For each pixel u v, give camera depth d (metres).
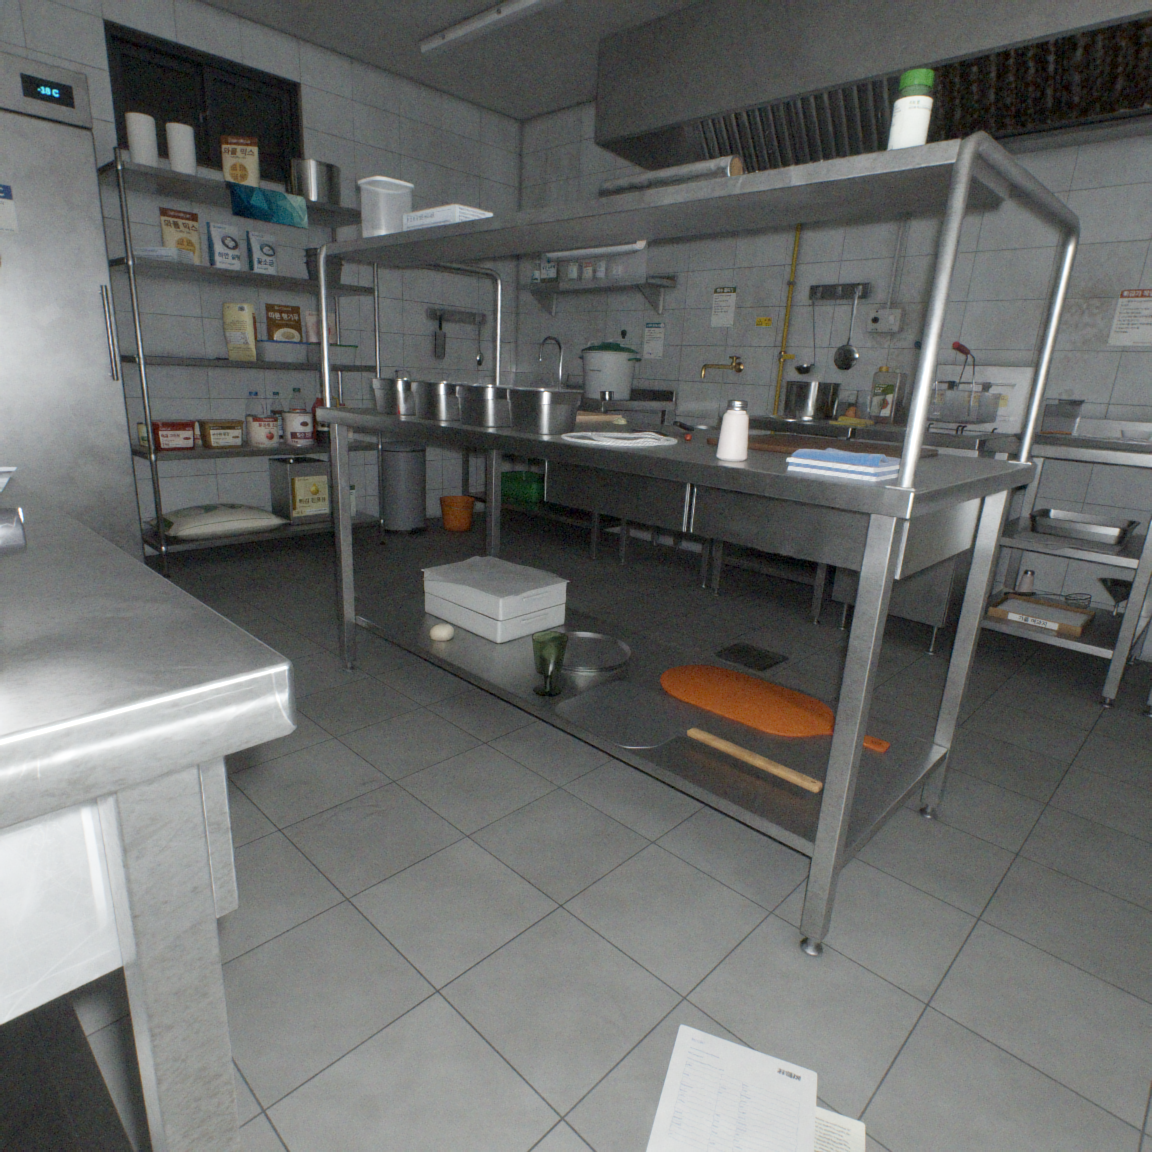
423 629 2.325
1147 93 2.515
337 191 3.645
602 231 1.558
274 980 1.229
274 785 1.788
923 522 1.326
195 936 0.387
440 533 4.543
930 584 2.785
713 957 1.323
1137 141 2.671
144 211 3.381
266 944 1.304
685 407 4.249
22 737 0.282
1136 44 2.429
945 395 3.150
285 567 3.647
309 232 3.944
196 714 0.329
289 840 1.588
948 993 1.269
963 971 1.319
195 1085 0.408
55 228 2.561
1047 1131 1.040
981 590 1.609
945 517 1.415
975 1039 1.182
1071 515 2.824
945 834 1.722
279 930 1.337
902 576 1.312
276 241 3.832
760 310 3.818
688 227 1.473
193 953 0.389
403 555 3.982
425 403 1.948
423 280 4.509
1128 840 1.733
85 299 2.671
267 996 1.198
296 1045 1.115
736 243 3.848
